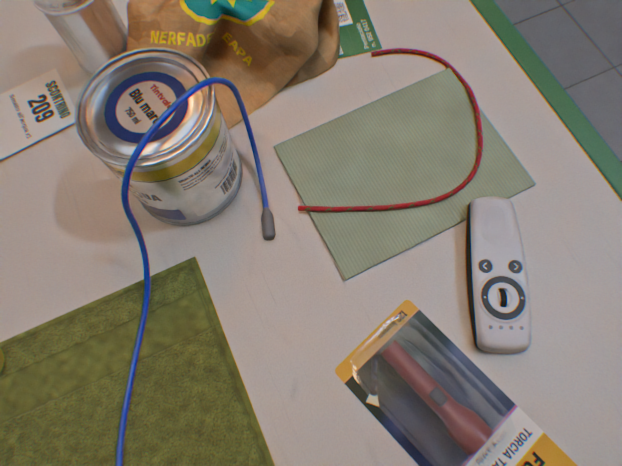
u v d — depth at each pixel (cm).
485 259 40.0
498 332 38.1
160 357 39.7
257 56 46.9
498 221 41.1
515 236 40.6
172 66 36.7
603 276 41.5
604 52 159.0
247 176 45.9
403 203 43.5
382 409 38.1
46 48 52.2
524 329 38.1
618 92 153.3
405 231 43.0
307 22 44.7
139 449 37.3
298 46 45.3
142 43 46.0
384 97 48.1
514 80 48.9
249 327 40.9
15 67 51.4
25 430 38.0
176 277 42.1
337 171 45.3
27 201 45.7
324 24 48.6
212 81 34.7
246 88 48.7
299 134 46.9
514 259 40.0
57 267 43.3
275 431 37.9
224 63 48.5
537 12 165.7
